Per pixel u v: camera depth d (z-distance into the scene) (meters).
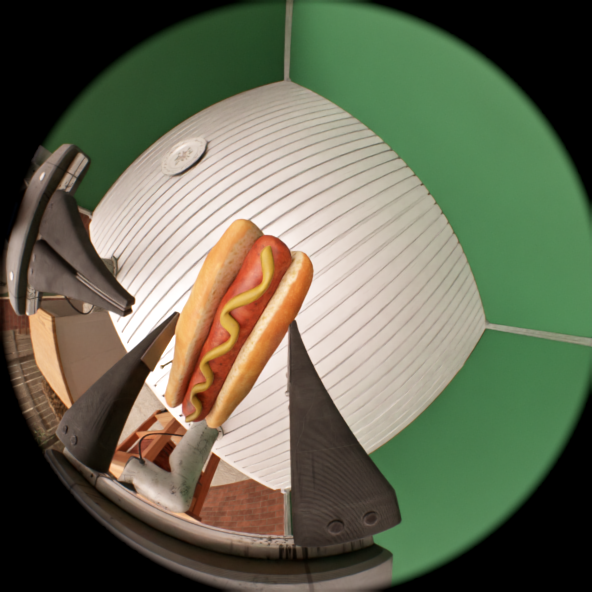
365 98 0.304
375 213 0.435
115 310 0.050
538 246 0.146
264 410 0.406
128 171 0.340
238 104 0.374
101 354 0.547
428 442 0.328
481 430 0.212
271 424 0.414
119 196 0.341
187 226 0.380
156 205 0.366
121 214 0.348
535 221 0.127
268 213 0.399
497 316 0.407
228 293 0.076
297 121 0.397
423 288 0.439
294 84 0.391
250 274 0.072
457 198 0.353
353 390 0.425
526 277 0.224
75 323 0.366
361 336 0.423
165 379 0.378
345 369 0.422
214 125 0.371
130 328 0.365
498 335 0.394
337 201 0.425
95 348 0.505
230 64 0.194
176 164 0.358
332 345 0.417
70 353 0.300
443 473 0.194
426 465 0.258
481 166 0.201
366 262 0.421
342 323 0.425
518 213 0.172
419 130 0.282
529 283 0.217
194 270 0.385
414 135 0.311
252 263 0.072
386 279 0.427
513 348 0.291
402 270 0.440
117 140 0.193
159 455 0.505
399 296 0.431
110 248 0.347
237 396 0.088
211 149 0.376
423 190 0.439
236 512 0.698
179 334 0.076
